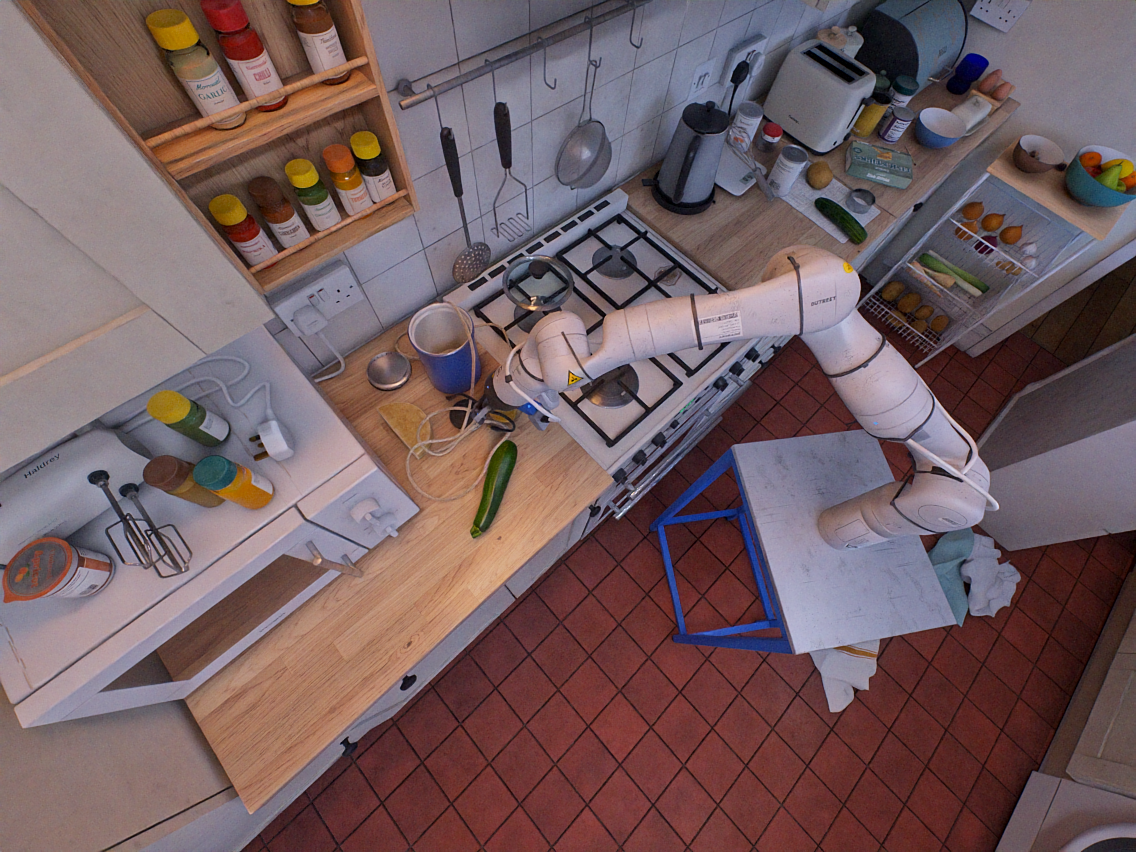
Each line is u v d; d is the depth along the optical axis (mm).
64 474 533
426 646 801
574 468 955
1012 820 1506
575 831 1430
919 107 1593
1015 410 2119
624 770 1507
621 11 834
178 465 528
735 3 1109
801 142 1432
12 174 265
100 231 313
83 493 548
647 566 1776
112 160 292
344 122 672
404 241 915
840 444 1045
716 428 2043
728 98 1396
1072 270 1841
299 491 627
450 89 713
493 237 1092
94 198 298
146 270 349
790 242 1273
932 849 1480
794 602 895
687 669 1641
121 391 400
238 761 715
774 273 555
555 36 779
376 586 834
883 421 614
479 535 862
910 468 2040
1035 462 1618
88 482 547
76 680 521
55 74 251
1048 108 1619
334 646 790
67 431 391
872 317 2376
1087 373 1859
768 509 968
